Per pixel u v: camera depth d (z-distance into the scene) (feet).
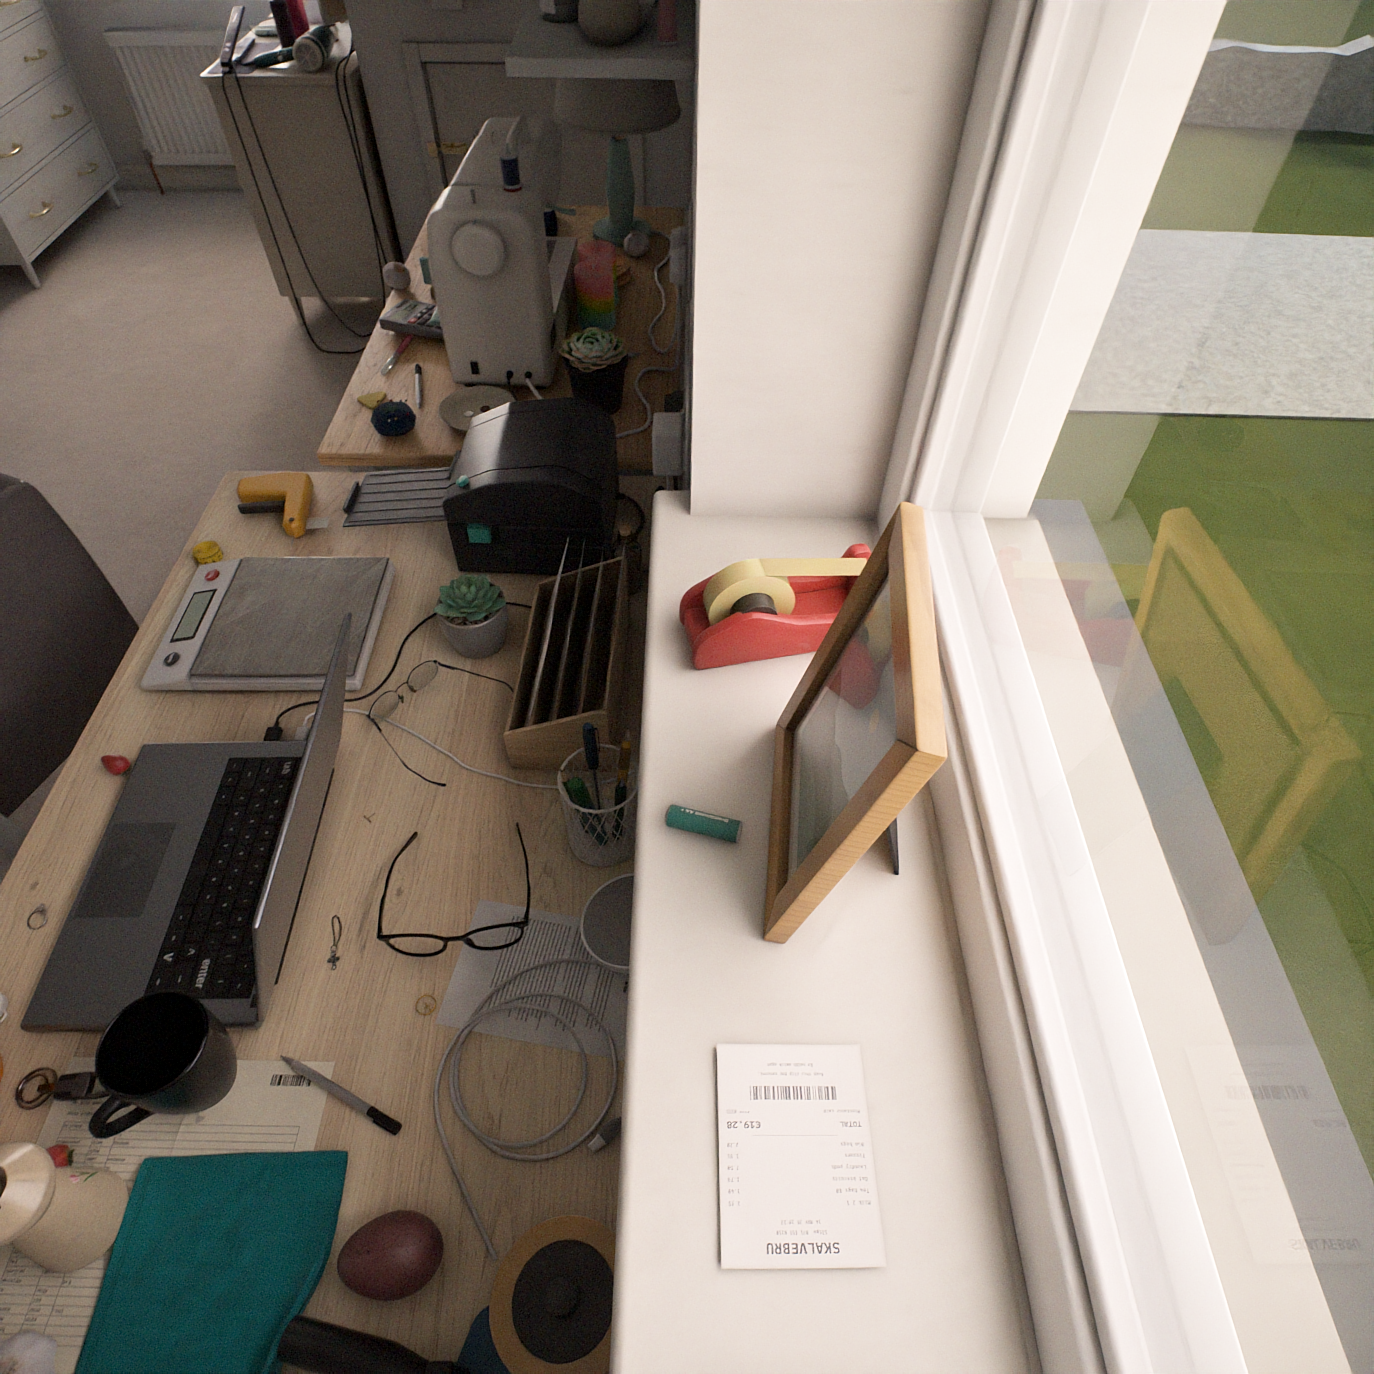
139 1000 2.292
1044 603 2.331
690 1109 1.530
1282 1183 1.457
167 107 11.239
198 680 3.341
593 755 2.792
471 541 3.670
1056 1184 1.306
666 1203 1.437
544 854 2.982
